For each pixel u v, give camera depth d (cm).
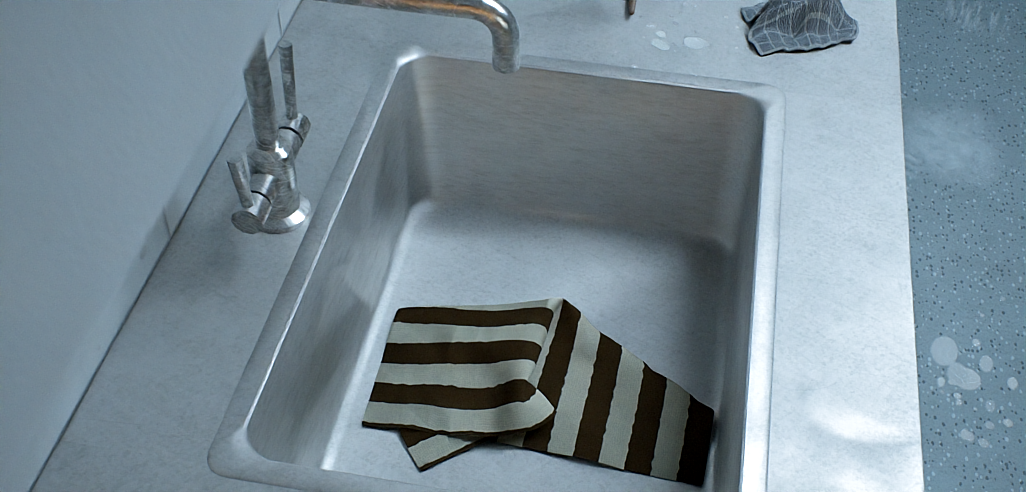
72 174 20.3
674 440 115.6
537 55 125.4
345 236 111.9
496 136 130.8
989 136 257.4
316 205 109.2
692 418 116.6
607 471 113.2
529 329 120.2
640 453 114.5
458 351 120.4
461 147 132.8
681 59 125.1
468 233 135.2
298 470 89.0
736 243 131.8
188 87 24.5
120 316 98.0
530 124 128.8
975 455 199.9
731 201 130.2
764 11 127.0
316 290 104.9
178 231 106.6
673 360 122.7
